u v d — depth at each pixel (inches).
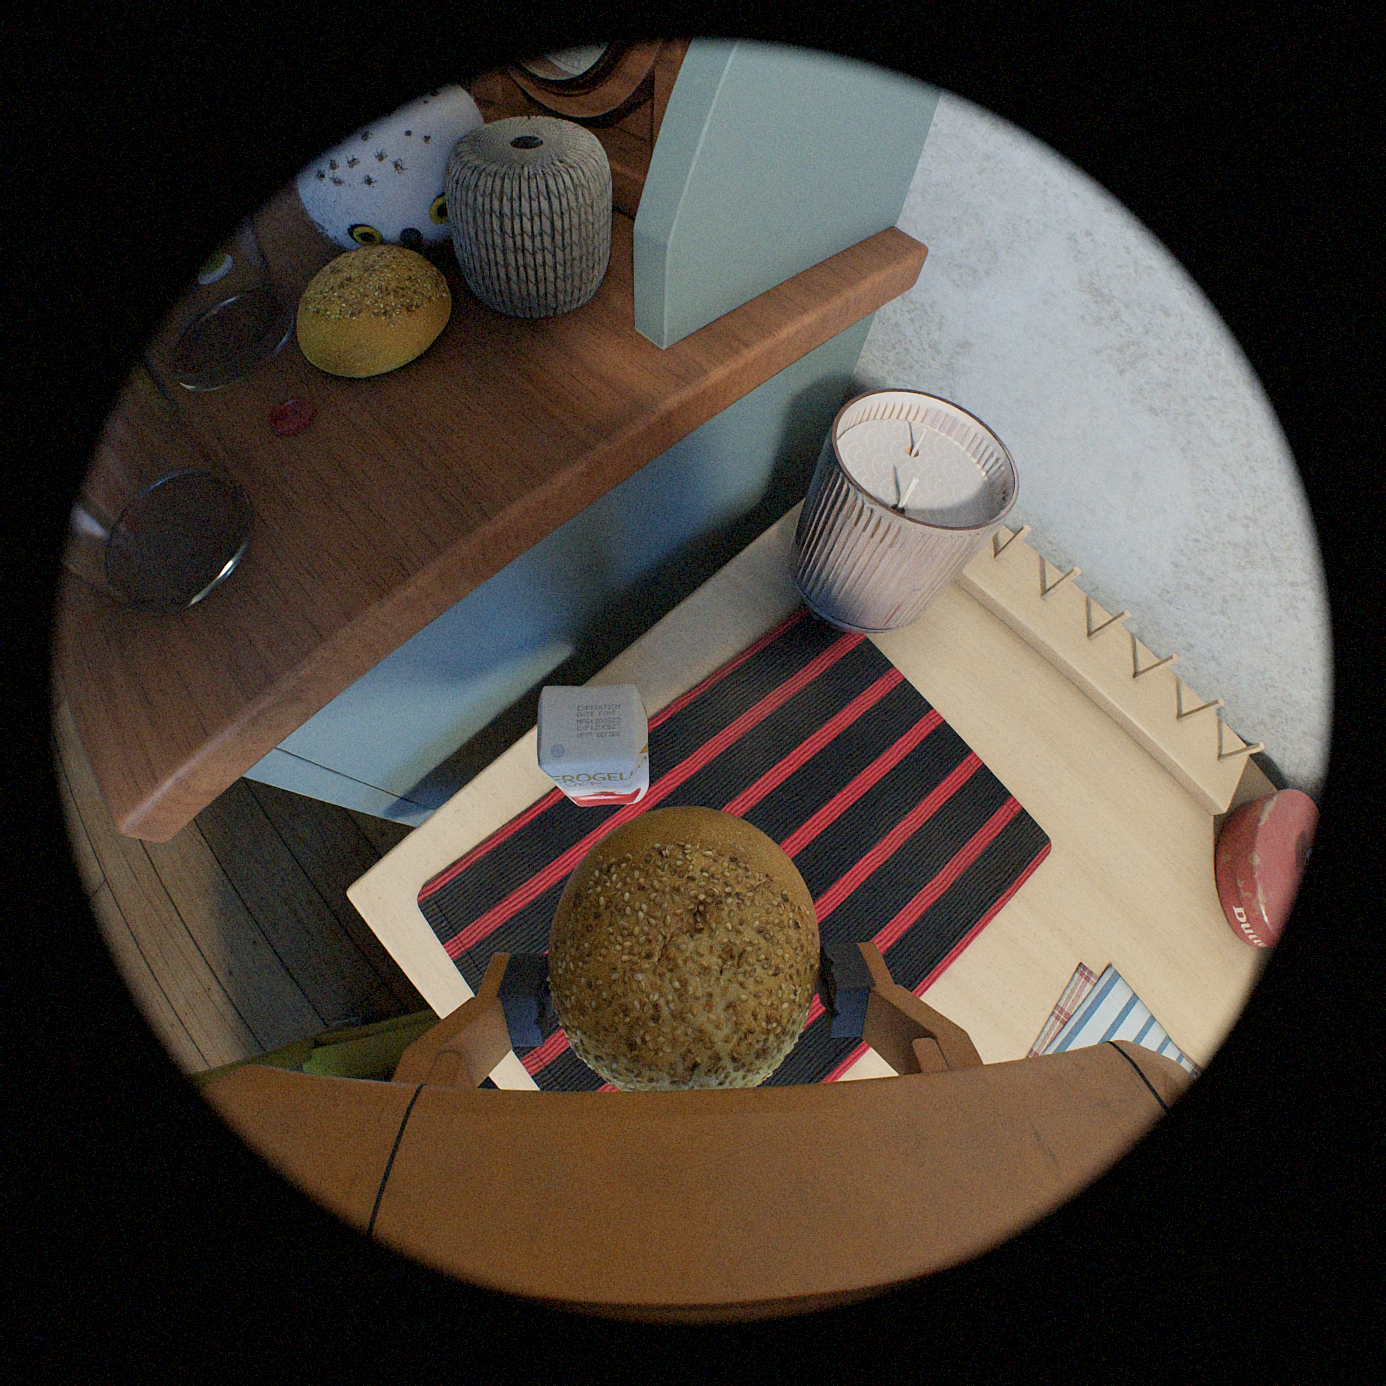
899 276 12.03
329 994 35.07
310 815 39.15
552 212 8.20
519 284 9.34
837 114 8.12
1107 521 14.47
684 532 15.87
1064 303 11.59
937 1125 3.44
